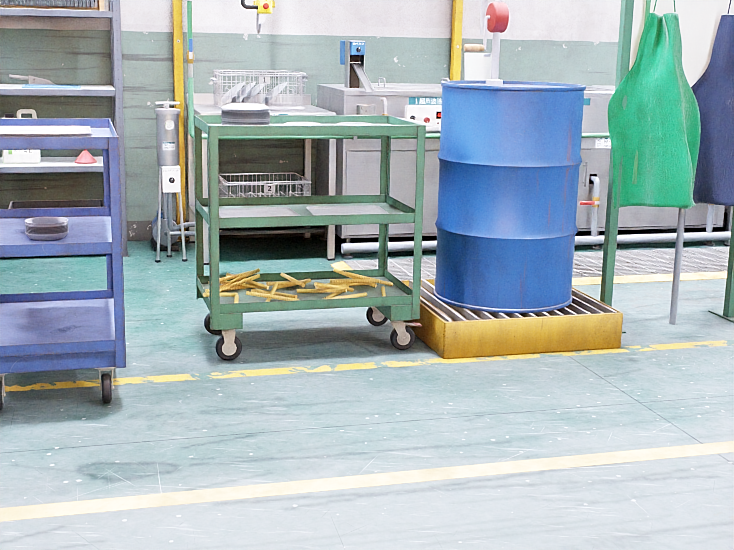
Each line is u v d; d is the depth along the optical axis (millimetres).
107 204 4021
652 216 6309
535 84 4544
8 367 3387
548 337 4199
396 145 5802
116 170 3316
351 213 4200
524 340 4173
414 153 5826
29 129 3481
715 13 4451
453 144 4204
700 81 4477
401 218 4031
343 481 2959
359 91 5677
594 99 6059
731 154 4497
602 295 4608
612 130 4424
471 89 4093
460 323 4083
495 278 4194
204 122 3895
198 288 4370
